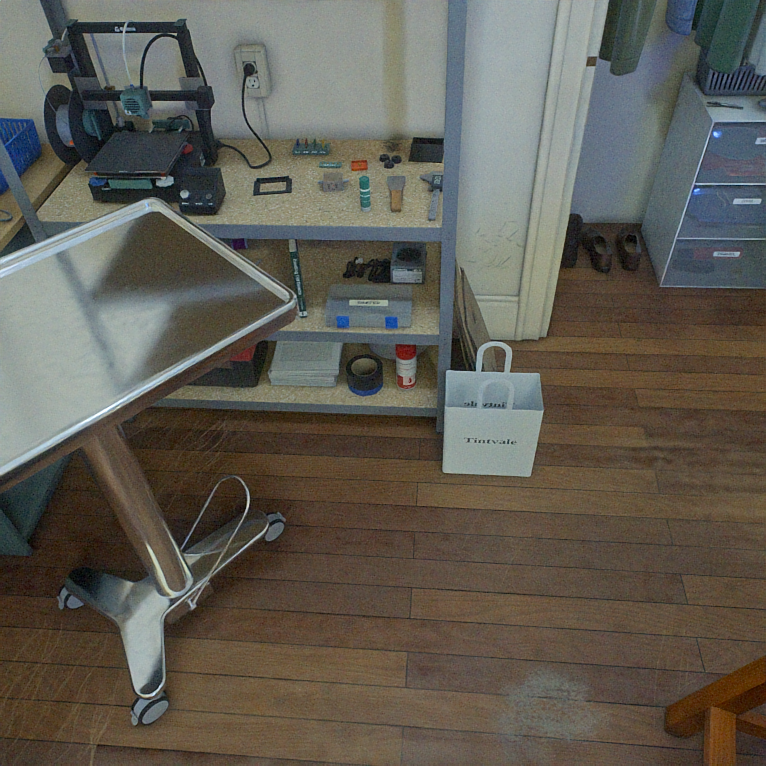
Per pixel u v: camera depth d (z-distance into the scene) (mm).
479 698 1569
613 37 1941
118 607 1651
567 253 2685
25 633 1722
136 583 1694
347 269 2056
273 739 1523
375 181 1760
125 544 1894
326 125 1936
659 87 2526
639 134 2658
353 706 1566
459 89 1360
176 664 1651
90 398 1002
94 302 1166
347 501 1968
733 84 2240
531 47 1742
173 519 1946
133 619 1628
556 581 1767
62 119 1736
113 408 967
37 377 1038
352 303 1875
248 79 1810
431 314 1900
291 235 1648
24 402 1001
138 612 1640
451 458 1974
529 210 2076
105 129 1787
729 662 1607
